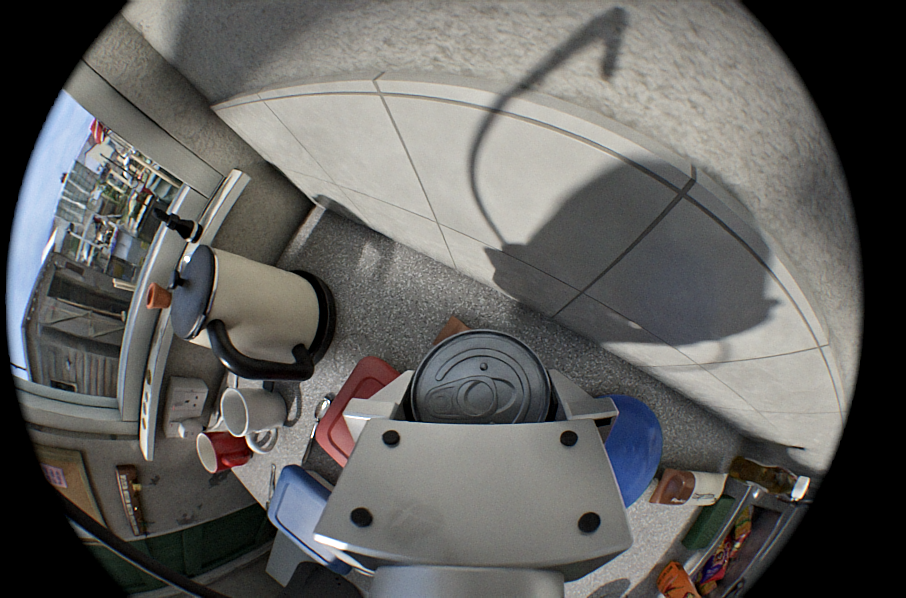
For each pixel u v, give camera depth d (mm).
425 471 68
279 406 376
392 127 138
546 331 339
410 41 78
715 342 120
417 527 50
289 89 131
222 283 227
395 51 86
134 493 175
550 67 64
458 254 312
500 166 127
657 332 176
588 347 321
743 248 56
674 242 90
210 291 211
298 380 291
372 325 395
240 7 54
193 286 211
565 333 333
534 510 51
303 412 386
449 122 113
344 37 83
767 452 143
